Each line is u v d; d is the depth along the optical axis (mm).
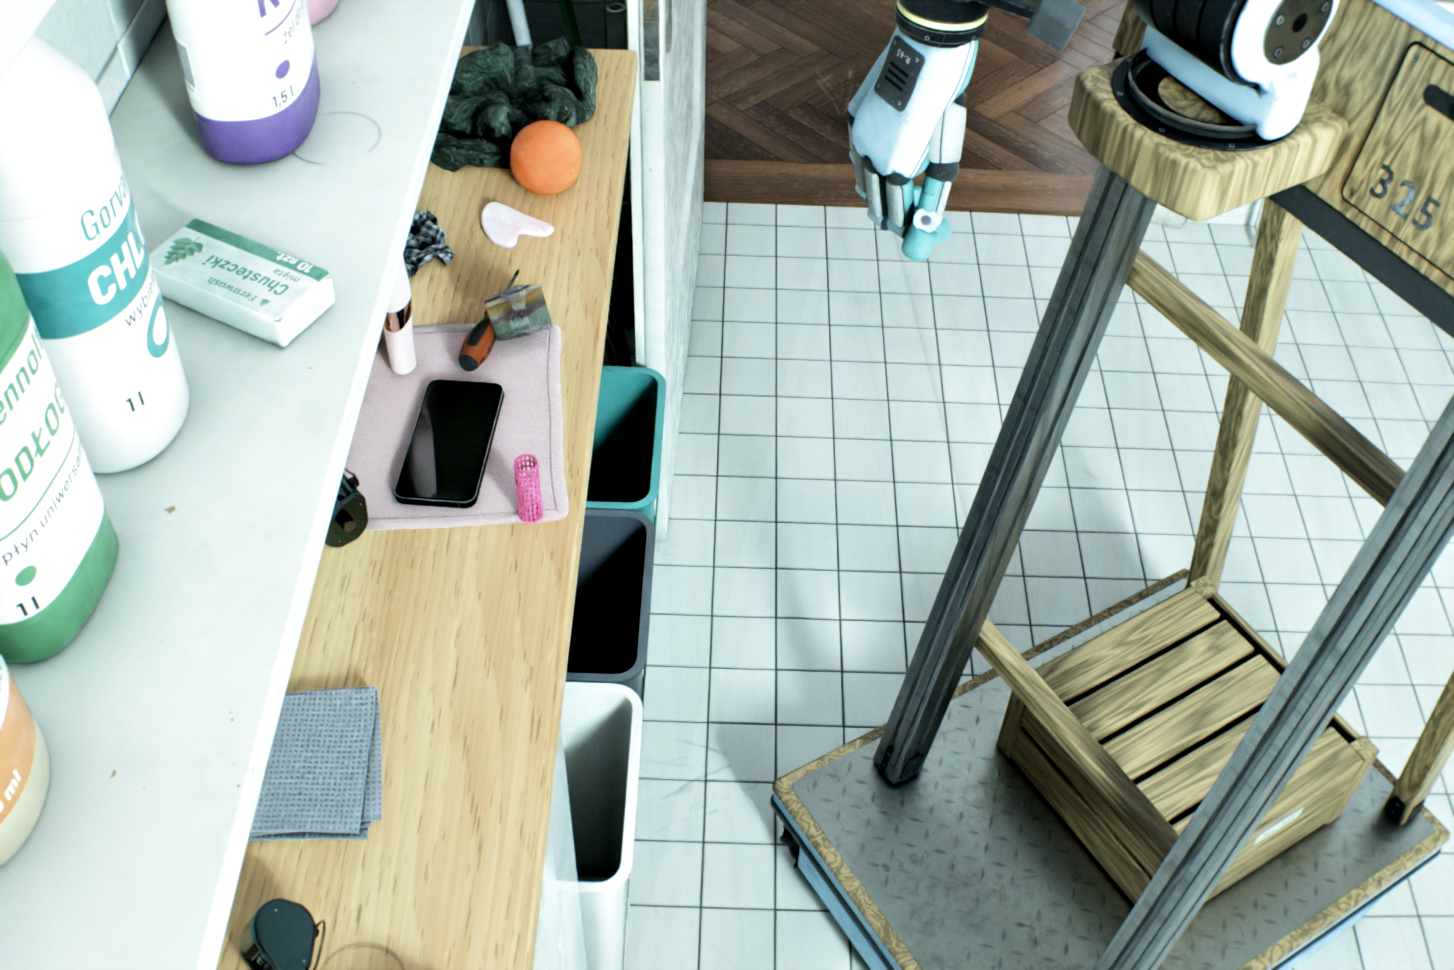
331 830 1063
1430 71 1075
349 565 1248
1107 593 2480
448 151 1619
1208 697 1936
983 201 3205
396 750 1127
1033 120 3435
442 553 1260
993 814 1992
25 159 628
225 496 757
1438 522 1213
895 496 2621
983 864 1940
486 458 1325
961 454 2692
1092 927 1880
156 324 741
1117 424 2755
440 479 1302
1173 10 1076
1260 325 1749
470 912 1037
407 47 1053
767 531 2557
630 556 2046
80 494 674
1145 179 1140
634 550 2035
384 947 1017
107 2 981
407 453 1323
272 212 919
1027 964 1845
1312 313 2991
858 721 2297
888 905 1898
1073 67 3602
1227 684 1951
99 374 716
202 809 634
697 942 2042
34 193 638
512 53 1708
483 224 1557
